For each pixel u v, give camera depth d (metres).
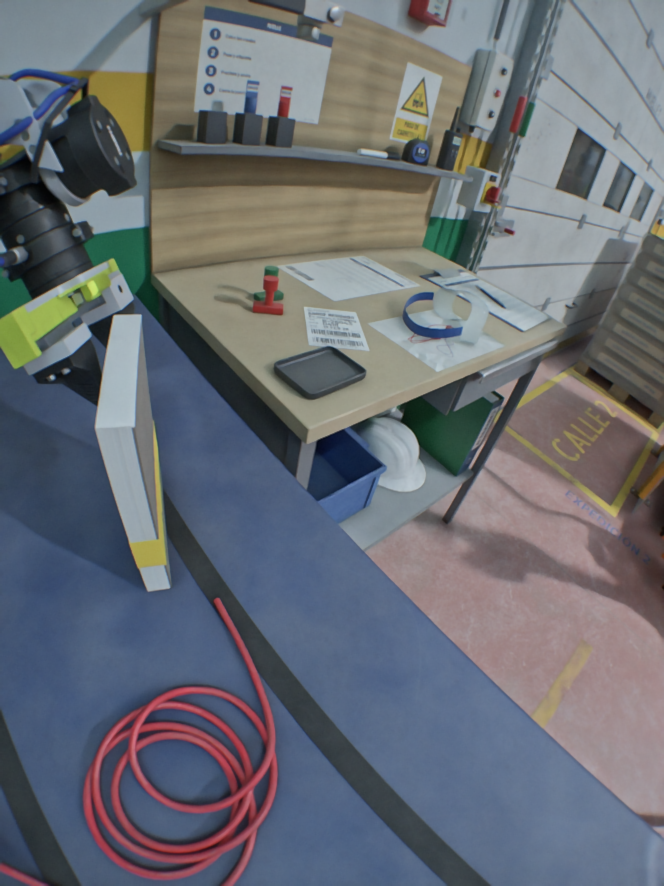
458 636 1.270
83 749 0.245
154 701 0.282
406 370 0.684
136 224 0.727
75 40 0.436
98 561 0.372
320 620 0.381
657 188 2.636
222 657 0.334
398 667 0.358
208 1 0.501
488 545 1.583
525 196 1.462
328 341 0.705
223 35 0.562
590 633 1.336
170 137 0.641
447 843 0.242
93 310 0.328
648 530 1.812
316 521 0.469
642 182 2.306
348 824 0.248
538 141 1.285
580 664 1.235
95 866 0.183
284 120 0.683
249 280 0.846
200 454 0.509
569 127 1.349
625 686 1.179
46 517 0.391
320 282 0.902
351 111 0.838
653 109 1.748
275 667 0.337
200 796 0.244
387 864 0.226
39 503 0.401
